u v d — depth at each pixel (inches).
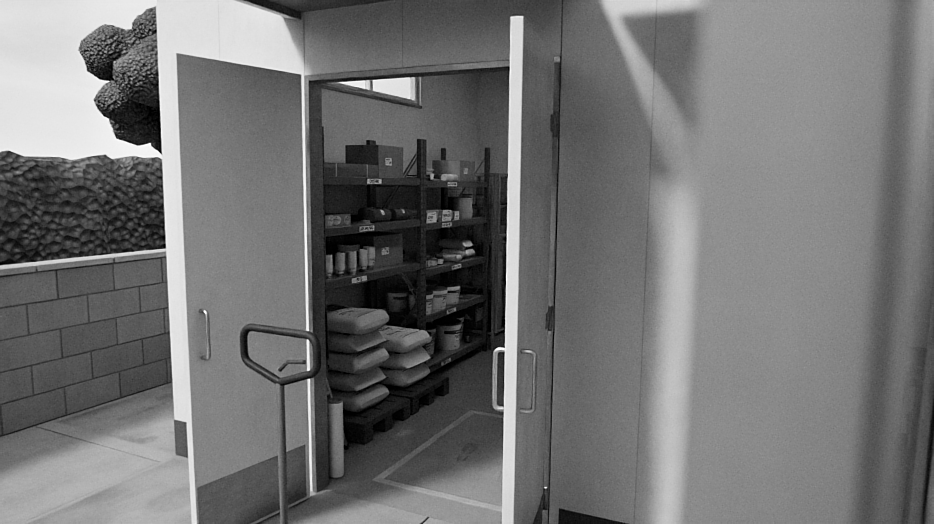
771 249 6.04
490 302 290.98
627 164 108.93
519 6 113.94
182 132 111.79
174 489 146.07
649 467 112.78
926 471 31.54
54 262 184.79
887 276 5.63
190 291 115.41
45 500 139.81
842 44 5.56
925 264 4.31
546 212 108.08
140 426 183.11
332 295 212.44
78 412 193.22
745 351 6.26
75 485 147.02
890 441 4.52
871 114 5.49
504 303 306.90
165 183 155.76
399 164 209.45
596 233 112.42
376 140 229.61
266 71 124.61
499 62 116.45
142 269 210.60
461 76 285.44
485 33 117.16
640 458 113.29
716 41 6.14
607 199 110.98
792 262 5.95
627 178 109.17
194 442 118.35
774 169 5.96
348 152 201.03
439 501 142.44
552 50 112.28
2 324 172.72
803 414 6.02
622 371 113.03
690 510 6.71
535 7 112.74
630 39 106.56
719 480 6.51
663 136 105.99
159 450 167.06
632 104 107.54
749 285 6.18
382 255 203.60
